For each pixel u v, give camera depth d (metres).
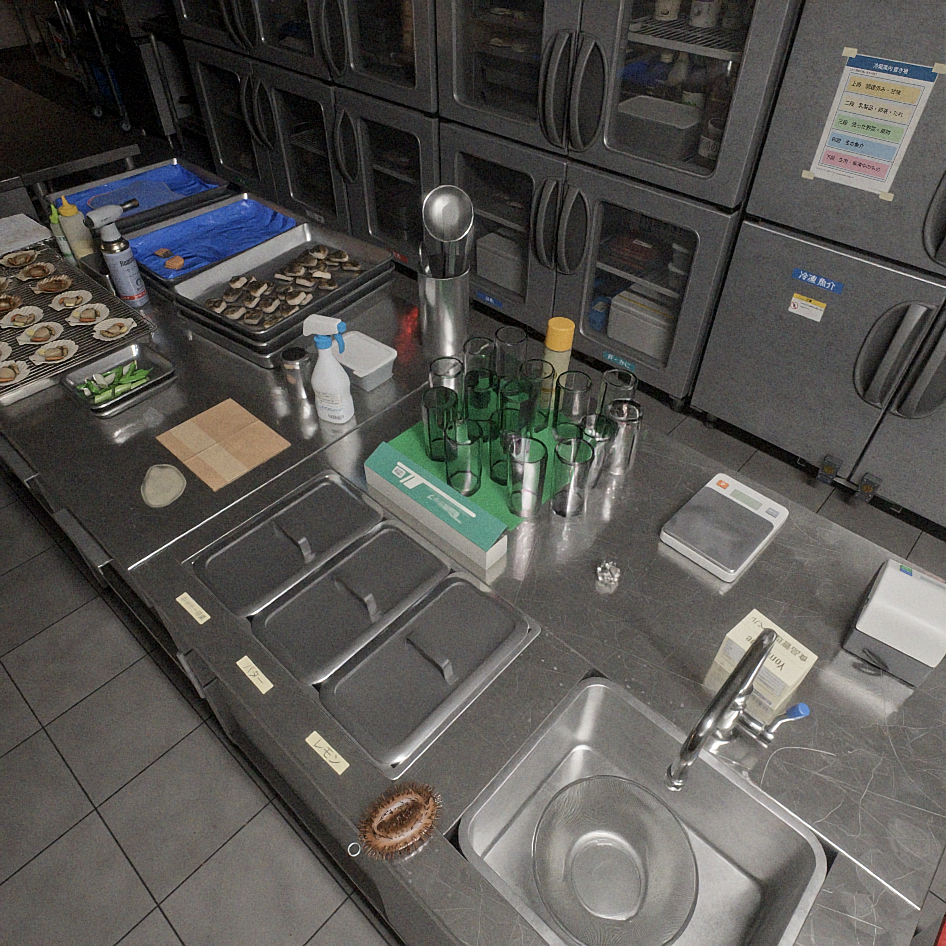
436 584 1.172
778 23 1.743
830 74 1.722
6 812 1.654
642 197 2.259
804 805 0.917
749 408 2.396
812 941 0.807
